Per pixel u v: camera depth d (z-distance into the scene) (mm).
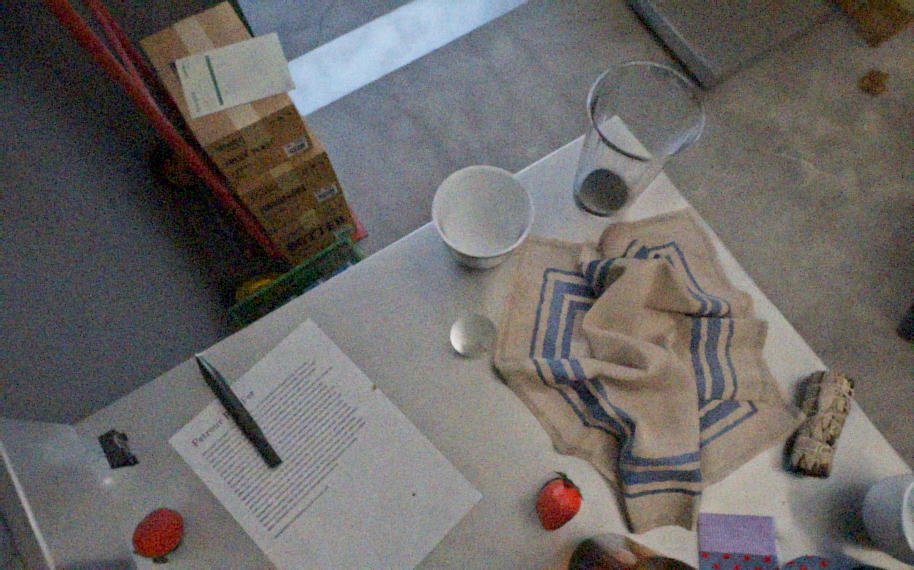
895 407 1341
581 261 469
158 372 702
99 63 672
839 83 1593
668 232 488
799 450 423
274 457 421
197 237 1433
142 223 1035
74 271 648
